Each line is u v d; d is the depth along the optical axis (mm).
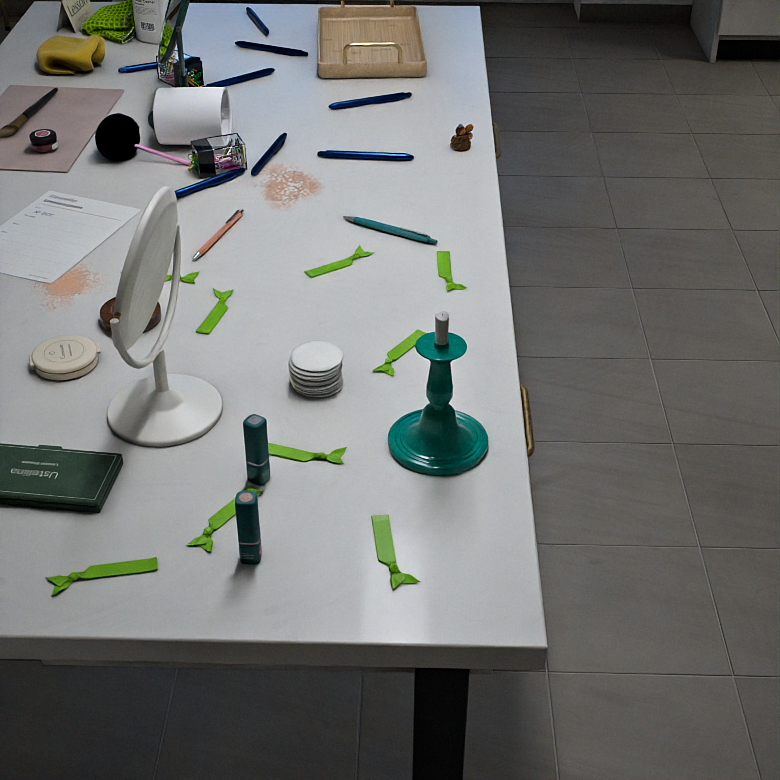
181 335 1396
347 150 1795
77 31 2192
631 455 2425
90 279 1496
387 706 1919
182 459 1216
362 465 1209
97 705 1919
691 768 1826
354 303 1453
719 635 2041
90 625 1036
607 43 4268
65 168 1737
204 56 2096
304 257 1541
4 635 1028
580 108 3811
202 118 1747
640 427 2498
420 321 1421
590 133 3660
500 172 3445
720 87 3950
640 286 2948
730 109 3807
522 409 1416
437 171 1739
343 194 1681
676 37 4318
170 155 1779
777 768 1827
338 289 1478
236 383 1321
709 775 1816
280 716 1902
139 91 1971
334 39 2153
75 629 1032
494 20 4453
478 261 1534
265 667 1172
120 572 1085
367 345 1381
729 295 2915
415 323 1418
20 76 2021
